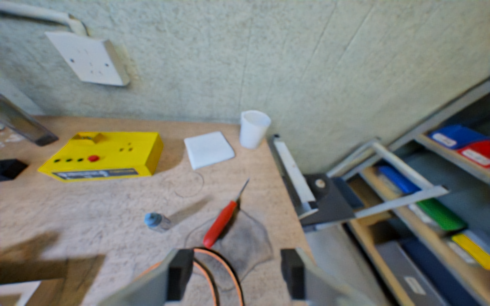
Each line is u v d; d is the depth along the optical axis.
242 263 0.188
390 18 0.301
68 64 0.276
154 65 0.300
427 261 0.807
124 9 0.231
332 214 0.683
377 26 0.310
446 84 0.484
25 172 0.226
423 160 0.870
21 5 0.204
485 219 0.670
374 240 0.910
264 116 0.347
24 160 0.240
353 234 1.047
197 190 0.254
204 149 0.320
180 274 0.065
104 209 0.206
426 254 0.811
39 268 0.154
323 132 0.591
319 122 0.537
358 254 0.950
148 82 0.325
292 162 0.427
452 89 0.509
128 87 0.327
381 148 0.592
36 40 0.243
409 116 0.599
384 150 0.583
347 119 0.549
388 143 0.769
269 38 0.295
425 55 0.384
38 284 0.129
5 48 0.244
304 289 0.066
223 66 0.324
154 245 0.186
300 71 0.363
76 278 0.153
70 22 0.221
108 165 0.215
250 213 0.240
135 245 0.182
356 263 0.907
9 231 0.171
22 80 0.284
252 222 0.229
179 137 0.352
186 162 0.297
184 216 0.218
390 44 0.345
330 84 0.409
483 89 0.486
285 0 0.253
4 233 0.169
